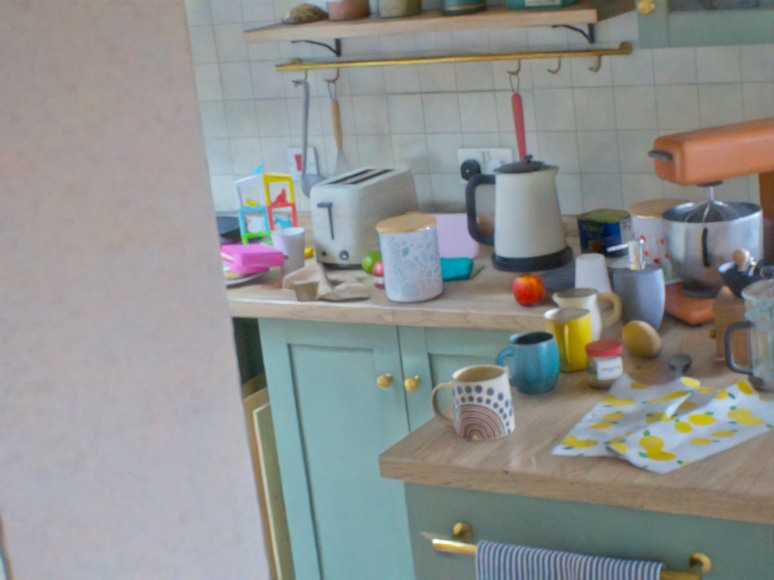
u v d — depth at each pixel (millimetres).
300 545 3567
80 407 760
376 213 3542
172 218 766
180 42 752
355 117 3843
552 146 3579
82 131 736
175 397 783
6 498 750
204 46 4028
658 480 2157
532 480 2246
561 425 2415
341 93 3844
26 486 753
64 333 749
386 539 3437
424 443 2411
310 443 3475
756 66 3268
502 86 3603
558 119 3551
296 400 3459
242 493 811
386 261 3218
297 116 3934
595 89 3481
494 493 2313
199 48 4038
